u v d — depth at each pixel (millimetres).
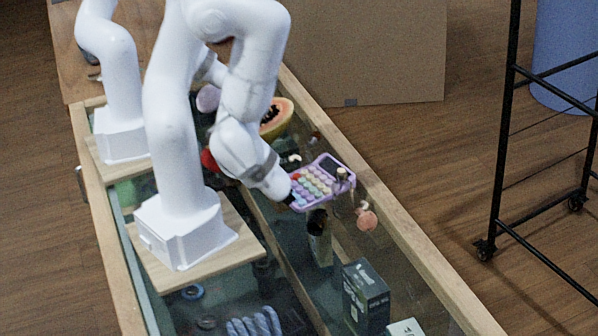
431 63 3294
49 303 2441
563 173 2885
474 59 3737
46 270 2586
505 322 2256
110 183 1456
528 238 2580
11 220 2845
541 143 3072
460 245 2580
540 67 3267
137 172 1476
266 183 1207
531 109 3304
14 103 3673
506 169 2935
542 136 3115
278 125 1496
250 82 1108
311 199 1364
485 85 3508
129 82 1436
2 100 3713
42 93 3739
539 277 2410
